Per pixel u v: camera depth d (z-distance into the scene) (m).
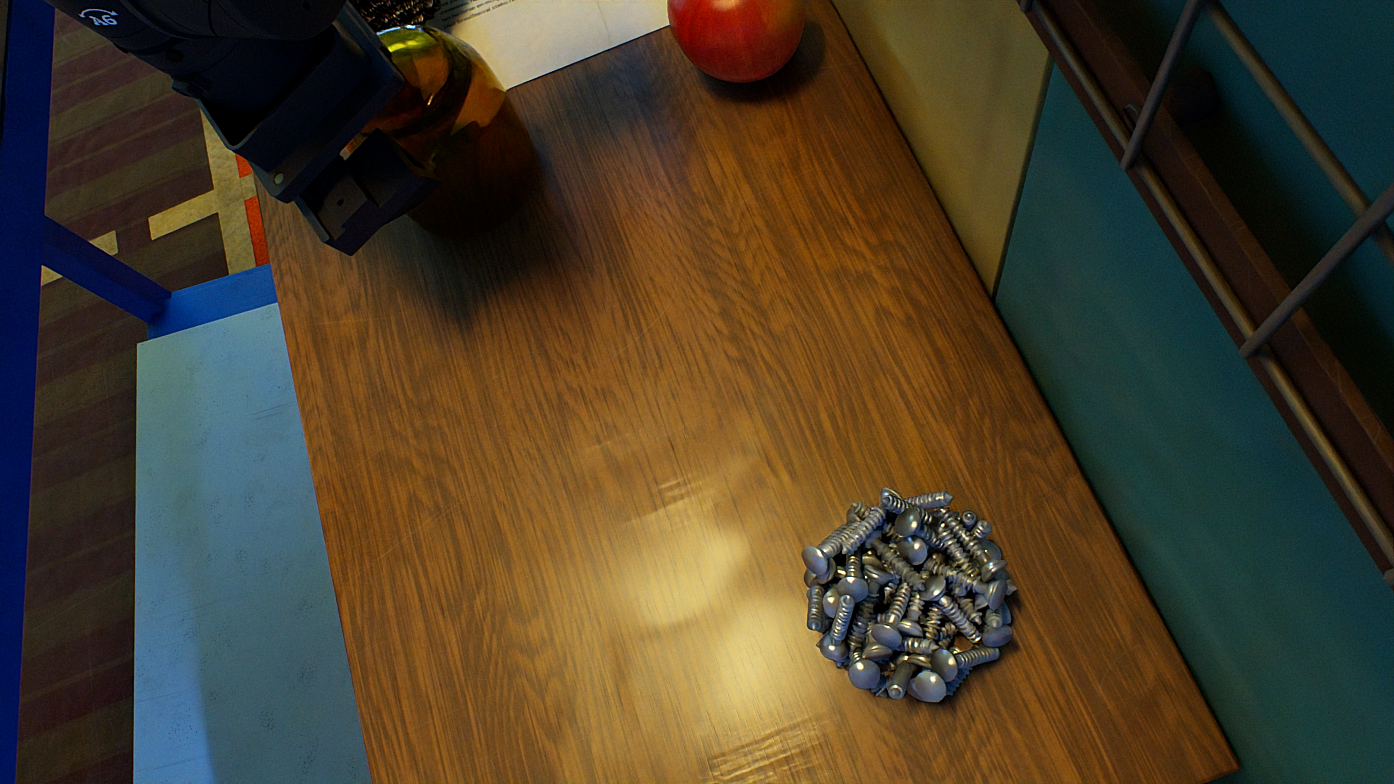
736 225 0.466
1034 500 0.398
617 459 0.437
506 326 0.470
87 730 1.340
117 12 0.316
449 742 0.407
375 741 0.413
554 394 0.453
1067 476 0.398
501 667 0.414
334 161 0.391
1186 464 0.297
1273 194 0.201
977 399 0.416
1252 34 0.187
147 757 0.973
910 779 0.371
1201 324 0.253
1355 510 0.188
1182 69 0.209
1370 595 0.225
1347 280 0.188
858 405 0.425
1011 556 0.392
